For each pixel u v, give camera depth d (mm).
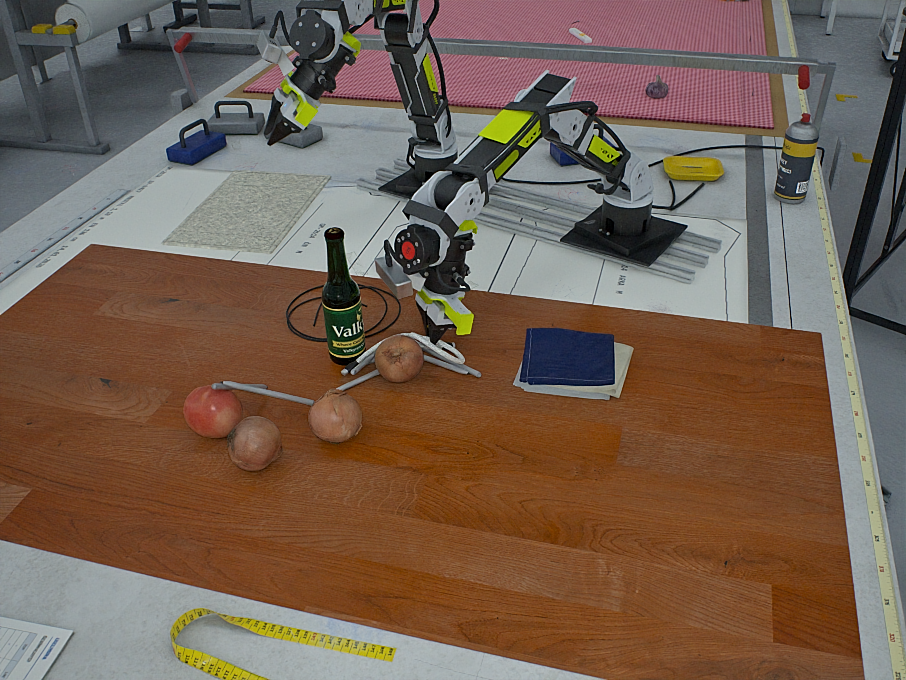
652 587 999
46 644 951
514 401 1293
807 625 947
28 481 1176
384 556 1050
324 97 2473
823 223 1743
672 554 1039
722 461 1171
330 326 1341
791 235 1705
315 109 1313
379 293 1556
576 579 1012
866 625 945
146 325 1497
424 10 3257
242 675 917
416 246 1220
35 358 1423
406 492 1141
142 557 1058
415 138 1816
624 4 3255
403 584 1014
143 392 1337
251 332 1469
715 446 1197
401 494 1138
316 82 1351
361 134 2223
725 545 1048
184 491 1153
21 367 1402
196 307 1541
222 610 990
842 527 1065
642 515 1094
